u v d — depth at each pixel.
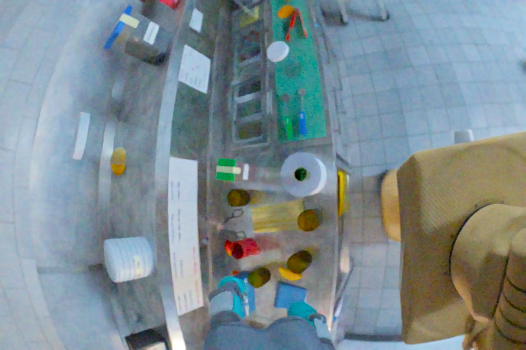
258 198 0.878
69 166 0.423
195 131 0.891
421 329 0.190
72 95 0.427
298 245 0.753
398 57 1.353
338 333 1.158
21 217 0.262
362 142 1.492
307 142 0.789
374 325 1.172
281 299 0.738
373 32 1.481
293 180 0.700
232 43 1.108
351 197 1.491
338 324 1.178
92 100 0.492
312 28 0.829
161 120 0.386
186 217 0.789
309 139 0.786
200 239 0.849
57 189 0.382
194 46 0.900
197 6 0.910
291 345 0.086
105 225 0.497
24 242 0.253
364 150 1.477
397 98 1.356
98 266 0.450
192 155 0.866
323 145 0.754
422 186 0.245
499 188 0.162
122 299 0.460
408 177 0.288
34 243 0.282
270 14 0.981
